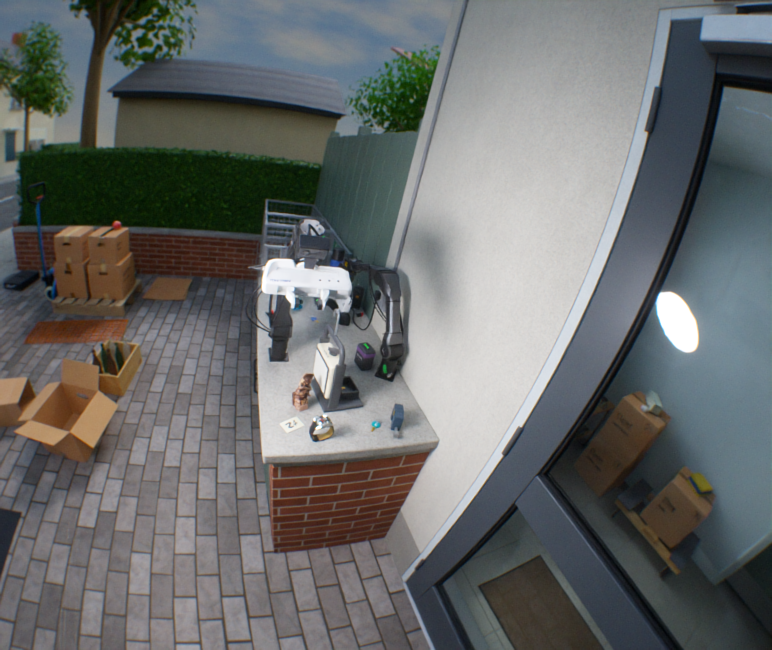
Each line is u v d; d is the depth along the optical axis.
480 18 0.871
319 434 0.985
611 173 0.532
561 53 0.594
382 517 1.309
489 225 0.903
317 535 1.234
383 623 1.041
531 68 0.697
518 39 0.722
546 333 0.705
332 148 3.028
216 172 3.162
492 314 0.886
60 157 2.300
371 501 1.199
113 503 1.126
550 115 0.664
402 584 1.230
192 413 1.825
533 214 0.745
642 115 0.444
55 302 2.095
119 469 1.297
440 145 1.154
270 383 1.134
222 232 3.437
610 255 0.562
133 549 0.987
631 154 0.484
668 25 0.331
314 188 3.629
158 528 1.128
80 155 2.416
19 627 0.430
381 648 0.935
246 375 2.293
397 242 1.485
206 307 2.976
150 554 1.005
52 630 0.508
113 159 2.617
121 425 1.537
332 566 1.249
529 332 0.755
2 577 0.535
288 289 0.687
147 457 1.435
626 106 0.470
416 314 1.293
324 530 1.225
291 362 1.276
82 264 2.163
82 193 2.626
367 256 1.882
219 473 1.526
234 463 1.615
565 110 0.619
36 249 2.517
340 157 2.688
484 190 0.921
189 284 3.265
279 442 0.913
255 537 1.274
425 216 1.253
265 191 3.469
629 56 0.431
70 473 1.132
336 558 1.291
